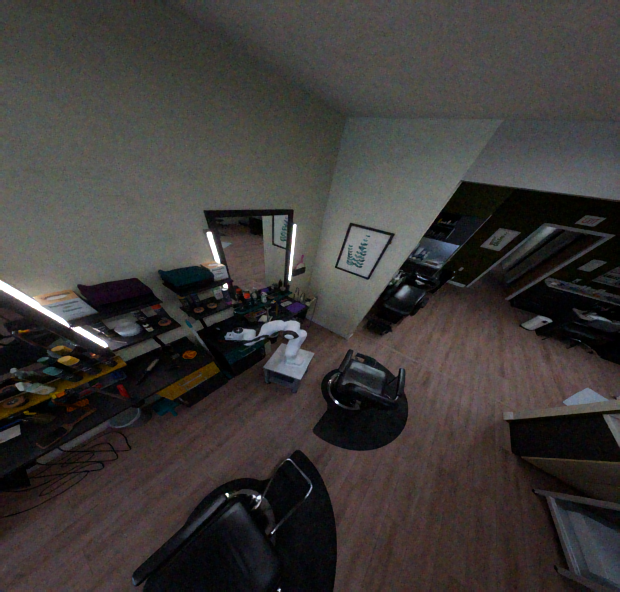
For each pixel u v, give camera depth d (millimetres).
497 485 1654
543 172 975
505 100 776
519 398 2456
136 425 1588
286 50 689
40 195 634
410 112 1041
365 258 1867
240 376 2176
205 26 634
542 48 506
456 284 5437
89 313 833
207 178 942
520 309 4699
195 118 774
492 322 3981
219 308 1381
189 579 845
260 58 765
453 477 1658
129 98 633
